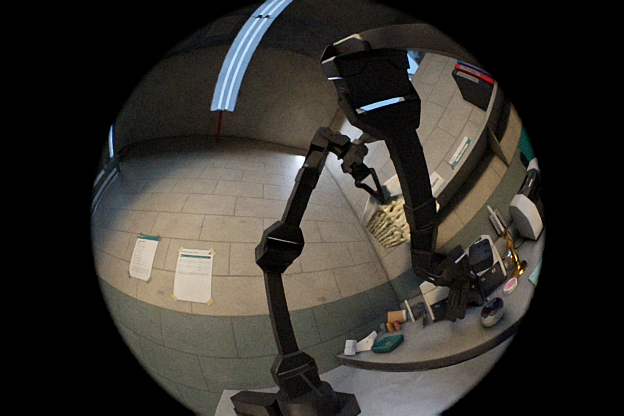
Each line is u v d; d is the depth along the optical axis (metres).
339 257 0.924
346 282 0.808
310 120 1.748
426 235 0.169
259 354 0.372
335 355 0.473
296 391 0.125
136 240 0.309
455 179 0.424
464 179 0.453
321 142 0.288
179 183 0.717
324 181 1.592
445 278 0.158
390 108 0.101
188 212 0.638
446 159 0.574
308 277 0.738
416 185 0.143
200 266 0.505
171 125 0.892
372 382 0.175
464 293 0.126
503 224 0.235
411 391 0.073
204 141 1.237
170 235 0.492
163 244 0.437
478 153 0.306
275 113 1.522
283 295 0.290
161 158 0.737
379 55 0.054
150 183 0.543
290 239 0.306
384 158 1.052
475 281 0.134
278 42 0.537
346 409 0.085
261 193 1.033
